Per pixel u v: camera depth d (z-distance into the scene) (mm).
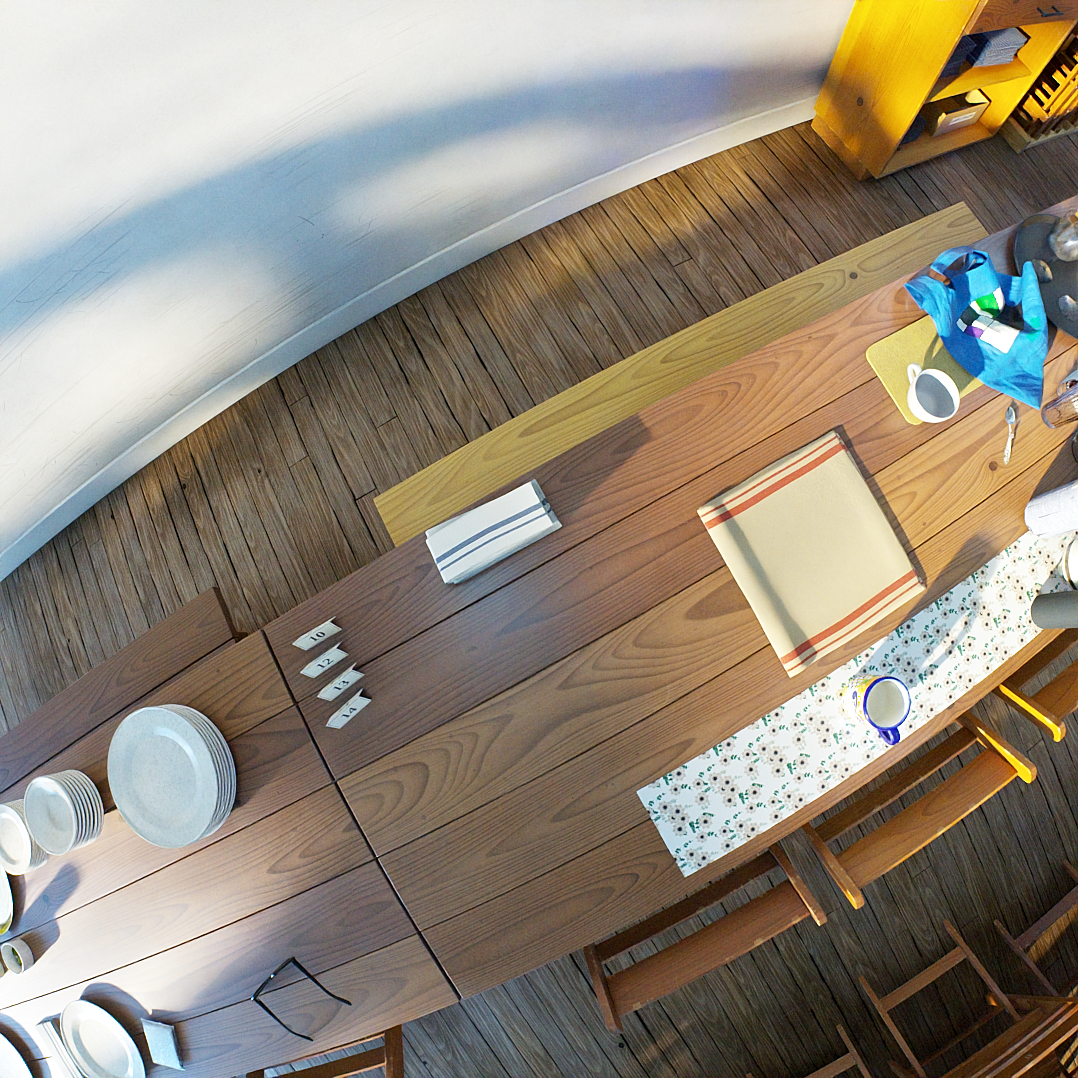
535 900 1000
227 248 1371
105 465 1821
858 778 1003
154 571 1897
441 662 1062
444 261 1908
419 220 1681
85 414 1555
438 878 1011
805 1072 1583
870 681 948
